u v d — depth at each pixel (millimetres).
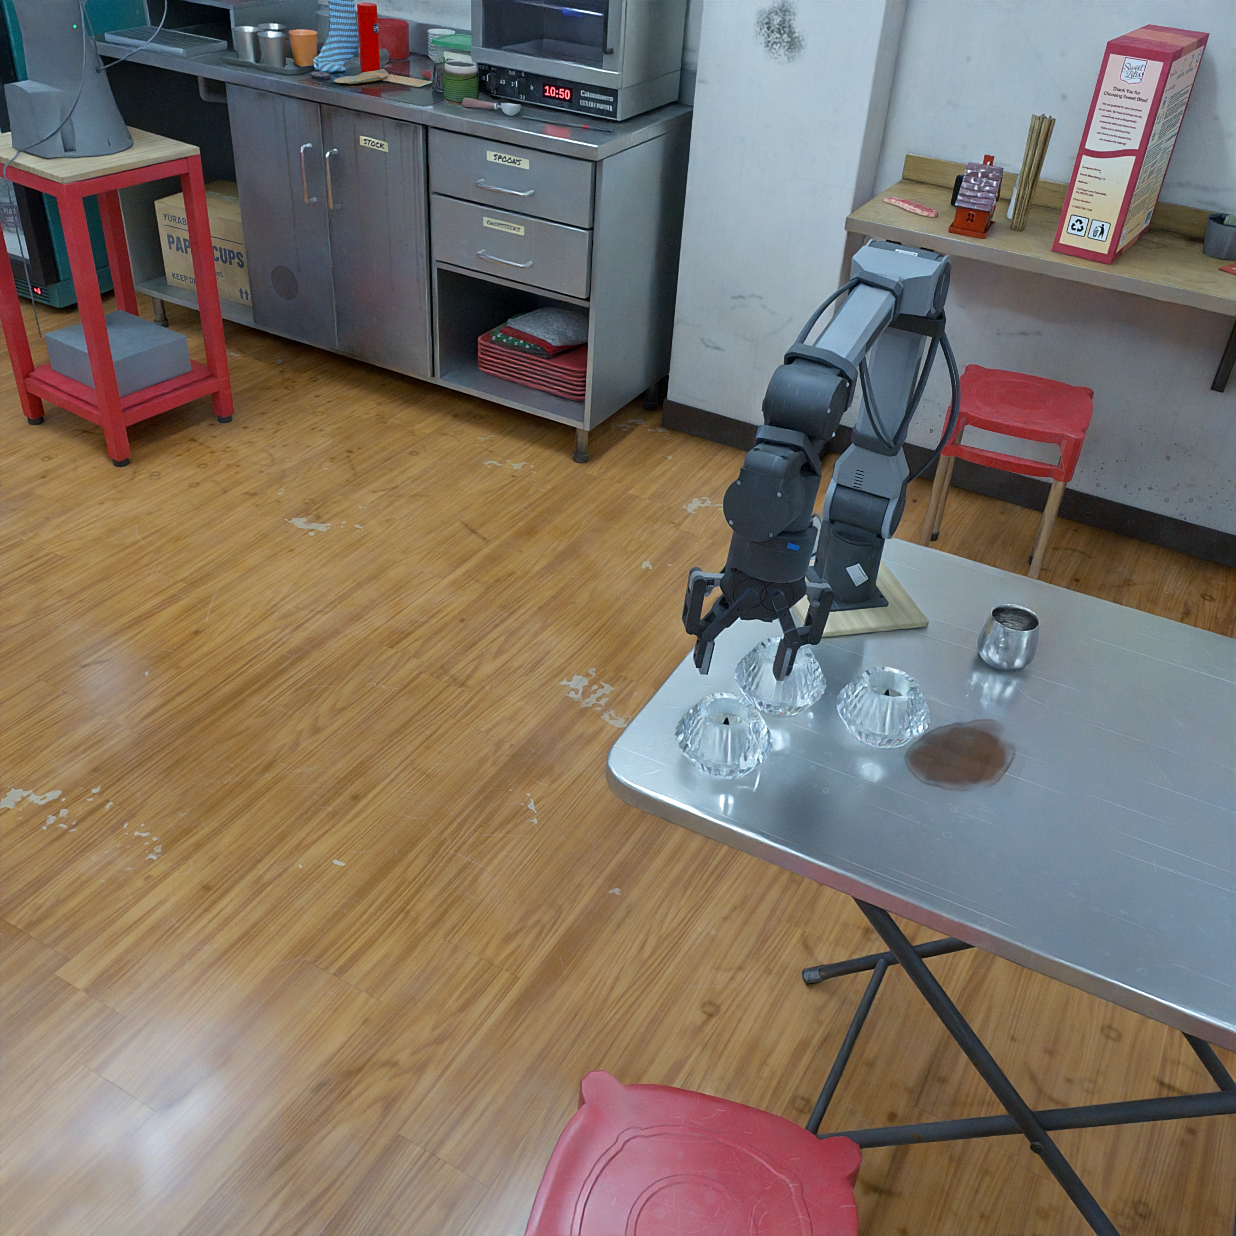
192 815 2159
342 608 2700
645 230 3122
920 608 1494
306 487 3125
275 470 3188
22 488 3035
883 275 1168
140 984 1863
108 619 2614
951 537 3121
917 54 2869
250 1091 1727
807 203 3017
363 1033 1816
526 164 2898
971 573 1568
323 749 2321
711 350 3348
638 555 2957
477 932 1985
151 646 2547
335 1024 1826
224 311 3677
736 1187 1162
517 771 2304
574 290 3003
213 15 3657
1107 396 3037
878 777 1236
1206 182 2707
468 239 3083
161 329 3265
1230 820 1217
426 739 2362
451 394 3627
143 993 1850
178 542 2878
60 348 3179
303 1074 1755
